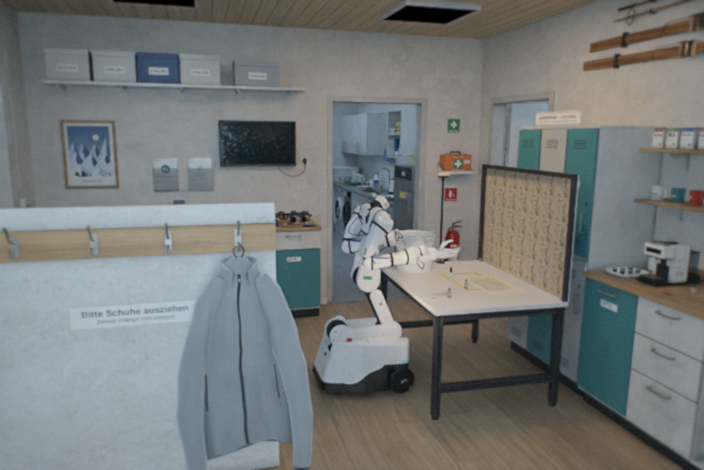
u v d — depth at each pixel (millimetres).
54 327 1871
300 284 5238
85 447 1969
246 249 1977
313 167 5540
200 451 1931
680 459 2974
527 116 5756
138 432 2010
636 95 3812
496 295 3641
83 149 4953
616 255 3654
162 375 1997
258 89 5012
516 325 4443
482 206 4566
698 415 2795
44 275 1834
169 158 5140
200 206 1928
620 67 3945
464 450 3120
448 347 4642
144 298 1932
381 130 8892
